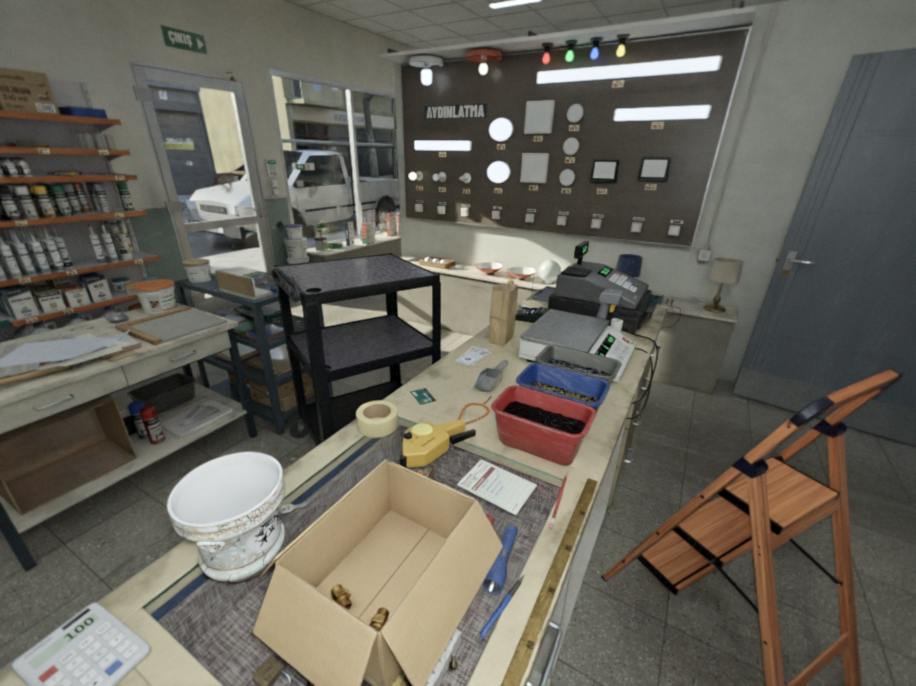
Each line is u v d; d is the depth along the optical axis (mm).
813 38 2451
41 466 2015
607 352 1439
